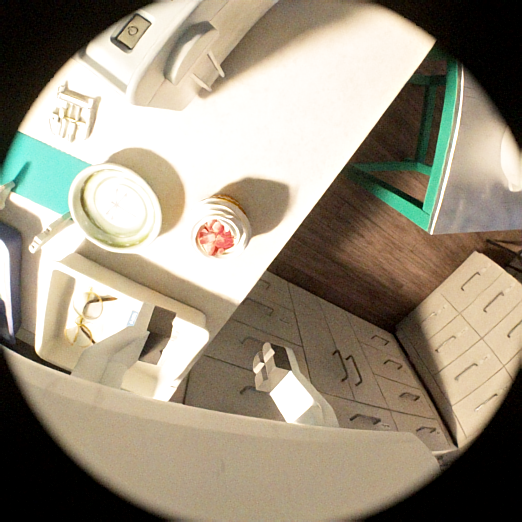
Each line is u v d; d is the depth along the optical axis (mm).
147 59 93
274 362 109
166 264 296
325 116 222
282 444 66
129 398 55
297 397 105
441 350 1299
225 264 302
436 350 1296
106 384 61
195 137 225
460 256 1440
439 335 1350
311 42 189
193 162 237
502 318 1075
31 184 229
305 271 1420
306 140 233
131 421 51
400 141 1068
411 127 1036
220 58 175
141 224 257
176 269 301
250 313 930
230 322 830
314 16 177
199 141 227
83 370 60
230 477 51
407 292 1563
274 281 1243
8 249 229
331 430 80
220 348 719
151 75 104
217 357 688
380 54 194
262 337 864
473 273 1321
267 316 978
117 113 207
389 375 1167
